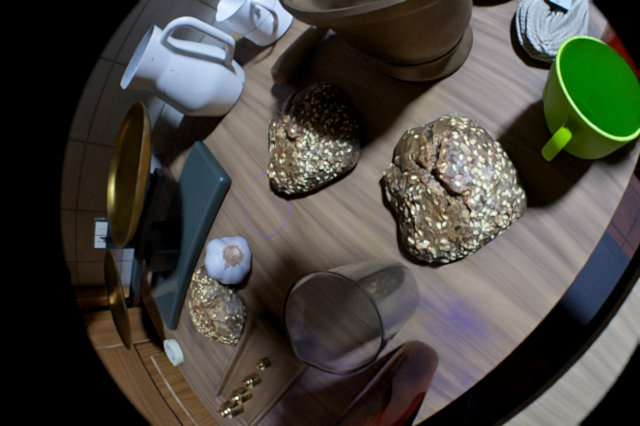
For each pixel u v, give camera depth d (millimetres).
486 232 187
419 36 159
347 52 276
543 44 172
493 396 902
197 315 296
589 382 140
